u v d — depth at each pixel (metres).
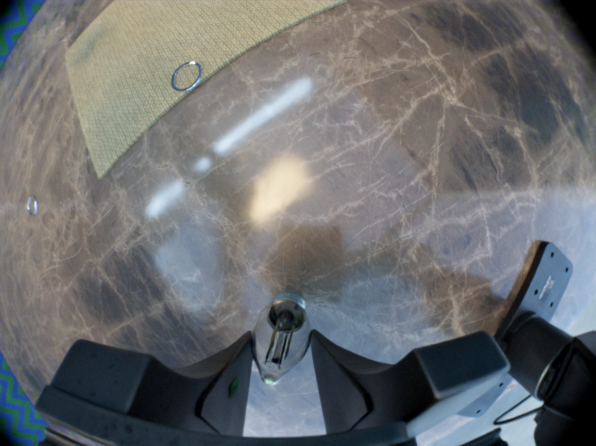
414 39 0.146
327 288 0.171
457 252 0.157
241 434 0.083
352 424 0.055
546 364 0.090
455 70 0.144
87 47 0.178
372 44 0.152
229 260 0.178
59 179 0.198
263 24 0.156
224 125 0.171
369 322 0.170
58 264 0.208
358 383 0.057
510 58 0.133
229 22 0.159
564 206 0.137
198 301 0.184
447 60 0.144
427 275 0.162
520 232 0.148
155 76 0.170
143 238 0.186
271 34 0.157
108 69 0.176
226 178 0.174
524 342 0.121
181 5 0.162
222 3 0.158
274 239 0.173
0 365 0.267
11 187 0.218
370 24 0.150
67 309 0.212
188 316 0.187
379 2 0.146
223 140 0.172
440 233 0.158
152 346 0.196
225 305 0.182
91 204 0.192
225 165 0.173
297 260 0.172
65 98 0.191
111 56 0.175
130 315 0.196
